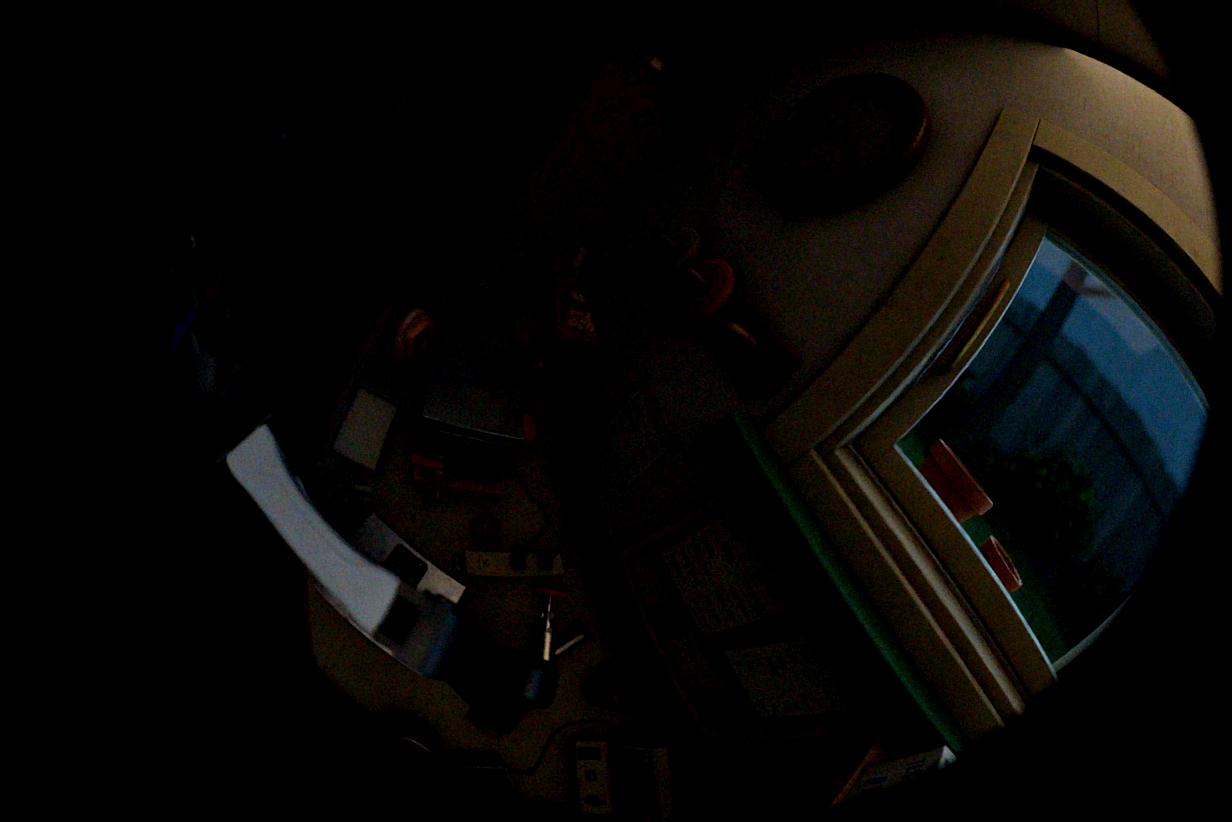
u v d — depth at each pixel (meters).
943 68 0.273
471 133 1.337
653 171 0.866
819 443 0.285
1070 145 0.118
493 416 0.373
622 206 0.940
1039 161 0.163
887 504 0.229
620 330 0.660
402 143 1.124
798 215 0.413
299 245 0.796
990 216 0.202
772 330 0.361
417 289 0.712
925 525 0.195
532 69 1.288
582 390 0.701
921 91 0.301
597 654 0.279
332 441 0.242
